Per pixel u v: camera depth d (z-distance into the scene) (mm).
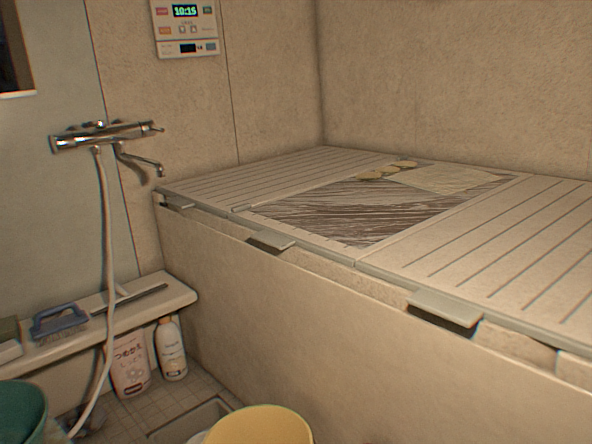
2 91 1067
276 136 1626
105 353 1325
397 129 1490
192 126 1410
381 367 770
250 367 1163
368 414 834
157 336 1338
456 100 1303
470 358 621
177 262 1348
